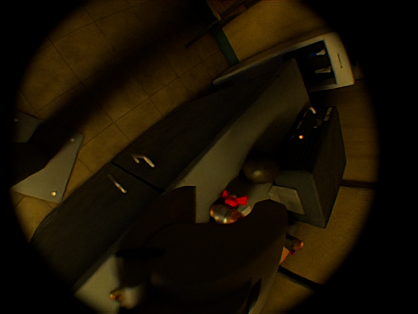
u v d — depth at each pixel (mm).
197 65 1352
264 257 77
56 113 837
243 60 1433
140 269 66
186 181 267
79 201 607
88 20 887
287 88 445
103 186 572
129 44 1042
